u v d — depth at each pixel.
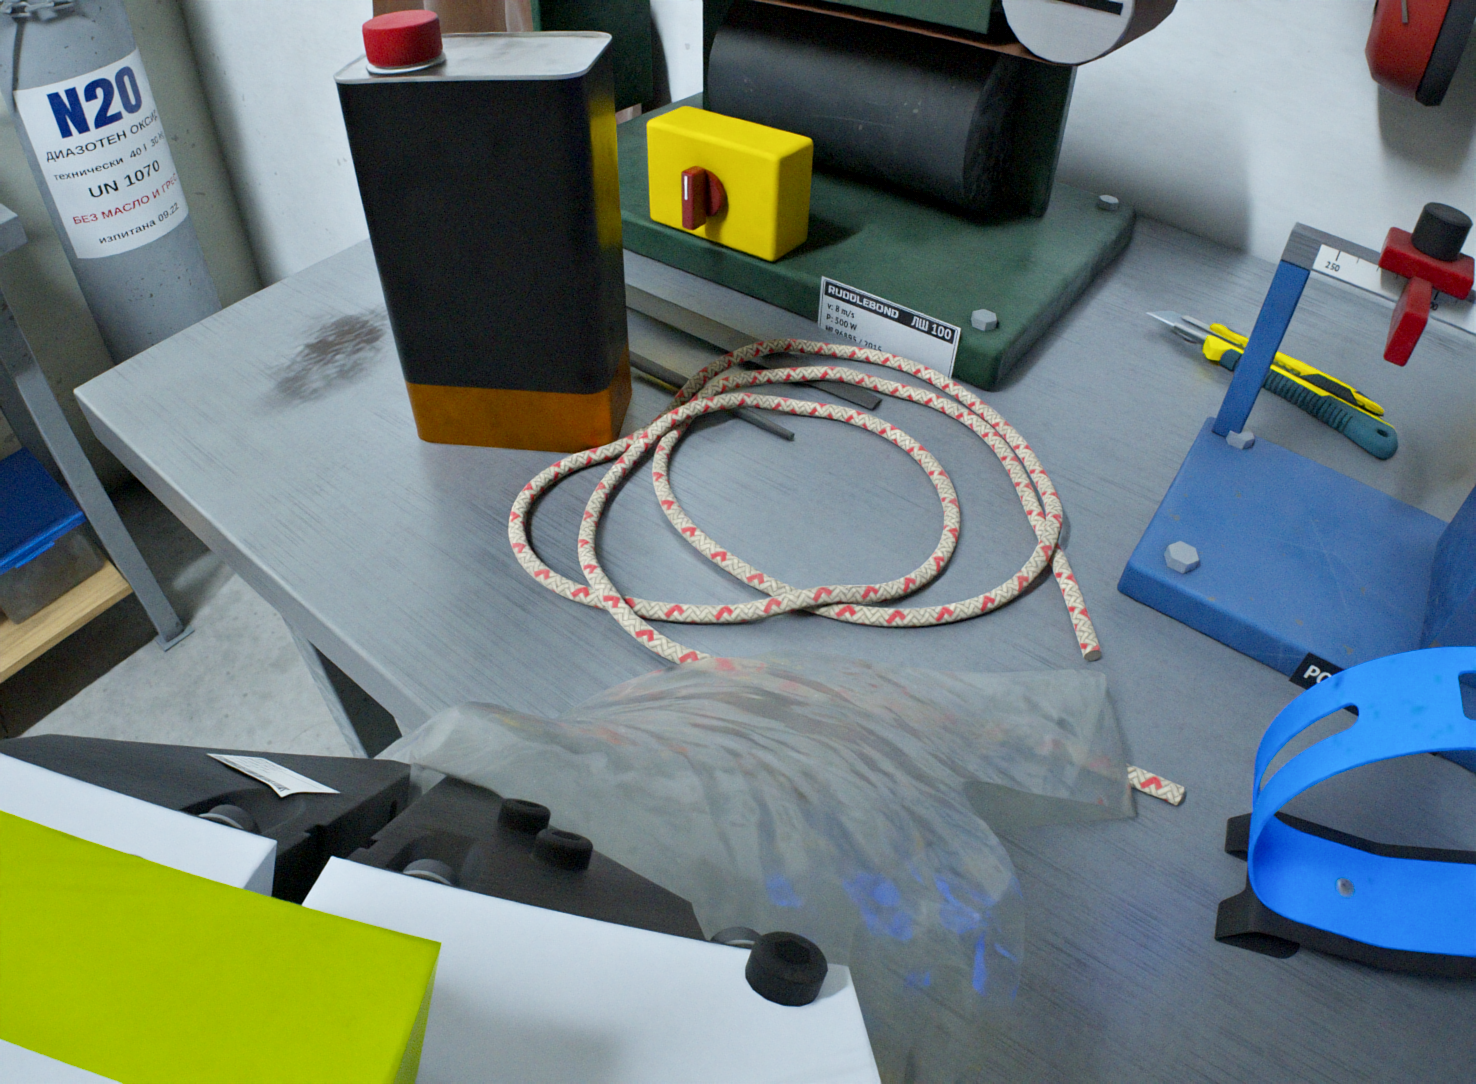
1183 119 0.630
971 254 0.562
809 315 0.553
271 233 1.730
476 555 0.414
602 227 0.394
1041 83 0.550
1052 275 0.545
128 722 1.386
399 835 0.086
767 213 0.528
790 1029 0.062
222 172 1.702
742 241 0.553
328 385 0.512
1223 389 0.510
